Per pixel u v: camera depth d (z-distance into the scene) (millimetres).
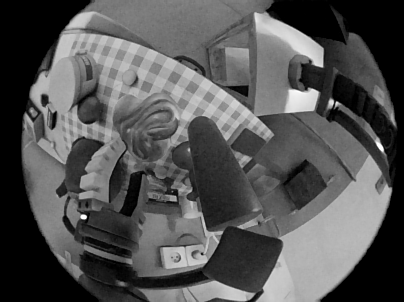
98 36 60
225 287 223
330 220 332
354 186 262
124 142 102
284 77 312
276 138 936
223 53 624
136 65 136
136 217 80
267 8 410
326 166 500
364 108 75
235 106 237
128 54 117
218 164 103
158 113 174
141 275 155
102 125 178
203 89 199
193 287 193
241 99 454
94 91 129
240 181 90
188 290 160
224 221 67
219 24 577
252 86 347
